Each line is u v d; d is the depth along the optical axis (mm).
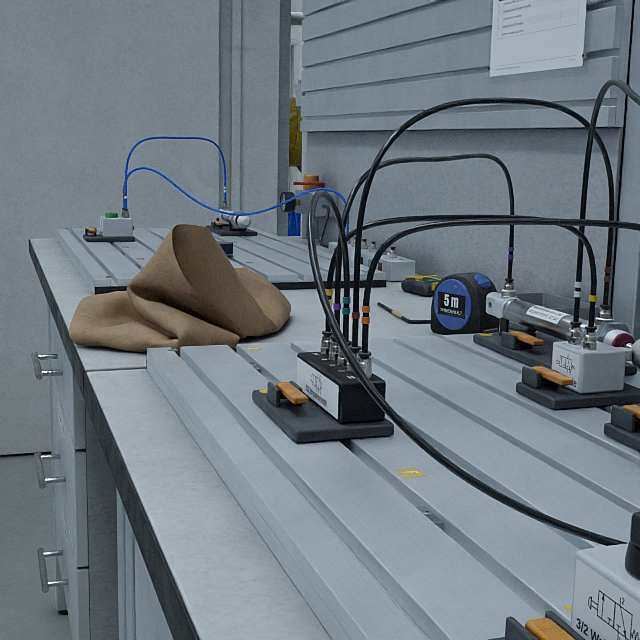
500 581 408
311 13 1959
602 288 1075
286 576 455
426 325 1100
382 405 462
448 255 1433
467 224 588
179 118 3045
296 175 11478
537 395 693
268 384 651
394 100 1563
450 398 703
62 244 1788
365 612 379
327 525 488
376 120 1638
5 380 3024
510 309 886
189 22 3004
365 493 508
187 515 527
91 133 2974
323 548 438
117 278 1272
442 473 541
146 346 914
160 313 915
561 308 1037
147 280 921
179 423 698
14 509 2638
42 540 2439
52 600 2124
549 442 603
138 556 812
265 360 812
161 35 2986
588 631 335
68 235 1818
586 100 1081
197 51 3026
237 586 444
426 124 1453
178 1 2984
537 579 411
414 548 440
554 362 716
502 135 1271
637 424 616
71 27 2905
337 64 1809
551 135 1161
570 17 1083
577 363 688
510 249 899
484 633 364
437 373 779
